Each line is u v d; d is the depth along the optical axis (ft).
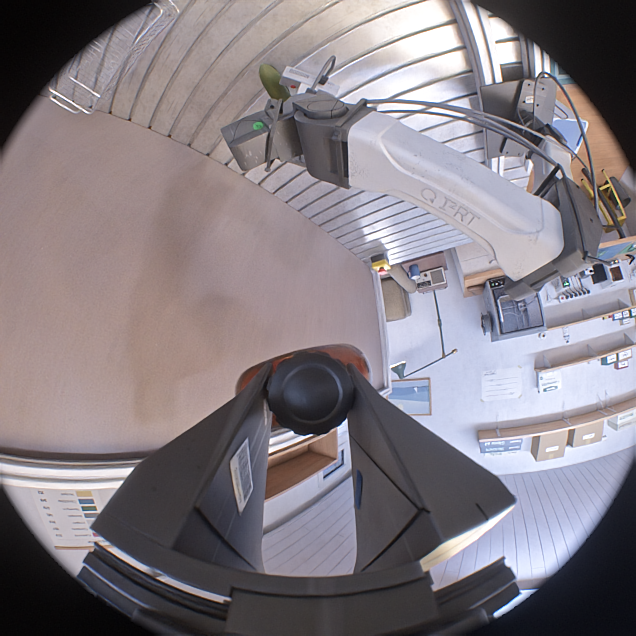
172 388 0.798
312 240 1.992
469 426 4.668
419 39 0.283
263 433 0.225
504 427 3.860
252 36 0.329
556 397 2.838
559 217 0.213
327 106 0.357
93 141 0.423
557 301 3.205
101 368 0.546
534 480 2.277
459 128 0.799
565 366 2.547
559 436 2.144
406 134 0.344
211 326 1.036
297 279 1.694
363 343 2.491
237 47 0.378
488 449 3.613
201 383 0.925
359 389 0.223
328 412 0.214
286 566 2.075
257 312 1.310
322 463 4.249
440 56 0.343
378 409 0.181
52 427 0.288
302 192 1.646
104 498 1.310
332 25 0.294
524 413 3.511
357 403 0.225
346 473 6.323
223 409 0.176
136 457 0.555
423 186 0.378
